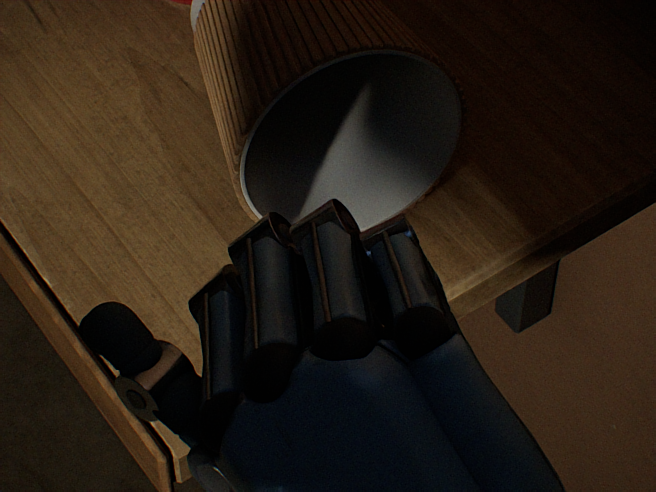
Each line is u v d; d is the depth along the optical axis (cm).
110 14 83.3
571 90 80.1
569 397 114.9
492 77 80.6
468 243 74.6
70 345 71.8
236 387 50.8
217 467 52.2
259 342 50.0
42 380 177.6
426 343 48.2
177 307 72.5
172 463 68.7
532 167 77.2
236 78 70.4
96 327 52.7
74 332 71.6
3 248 74.5
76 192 76.4
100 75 80.8
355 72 78.5
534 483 48.6
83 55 81.6
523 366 118.8
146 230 75.1
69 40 82.2
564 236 75.5
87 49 81.8
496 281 74.5
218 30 73.0
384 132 76.5
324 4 70.5
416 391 48.4
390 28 69.9
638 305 101.2
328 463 48.6
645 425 107.5
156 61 81.3
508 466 48.4
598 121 78.9
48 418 174.7
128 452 172.3
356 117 77.7
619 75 80.7
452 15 83.1
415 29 82.5
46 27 82.8
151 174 77.0
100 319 52.7
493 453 48.3
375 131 76.8
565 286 108.0
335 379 48.2
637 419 108.0
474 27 82.6
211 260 74.0
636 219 96.8
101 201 76.1
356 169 76.4
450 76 70.4
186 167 77.3
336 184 76.1
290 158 76.8
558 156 77.6
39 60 81.4
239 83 70.1
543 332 113.7
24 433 173.6
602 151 77.8
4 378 177.7
